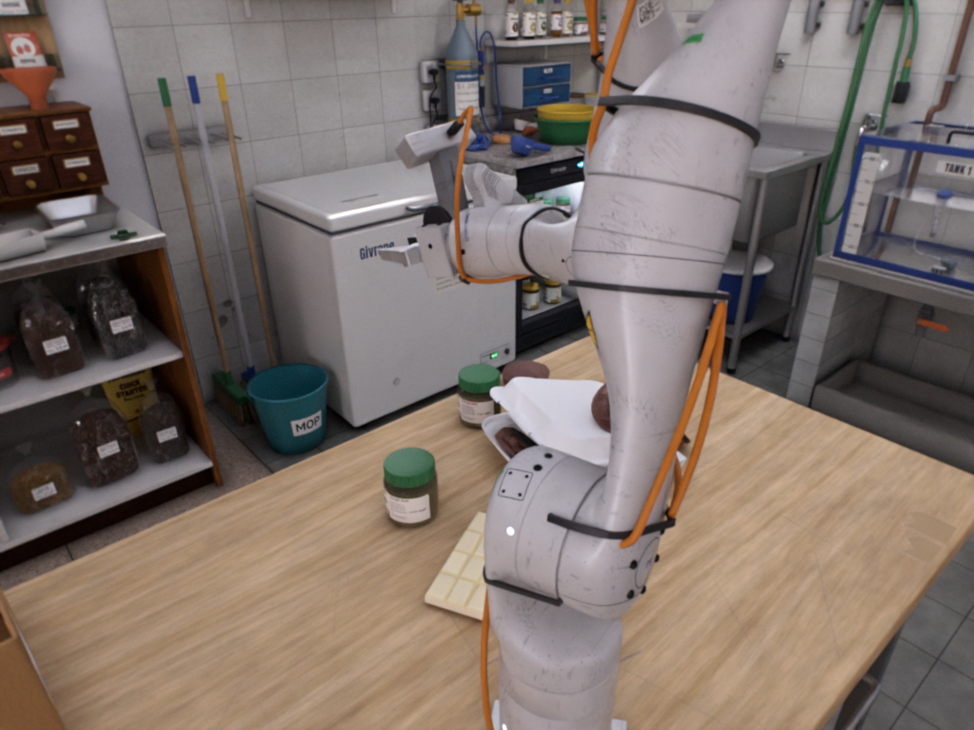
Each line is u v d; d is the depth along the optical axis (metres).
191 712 0.668
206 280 2.506
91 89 2.208
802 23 2.810
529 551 0.427
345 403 2.585
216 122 2.485
